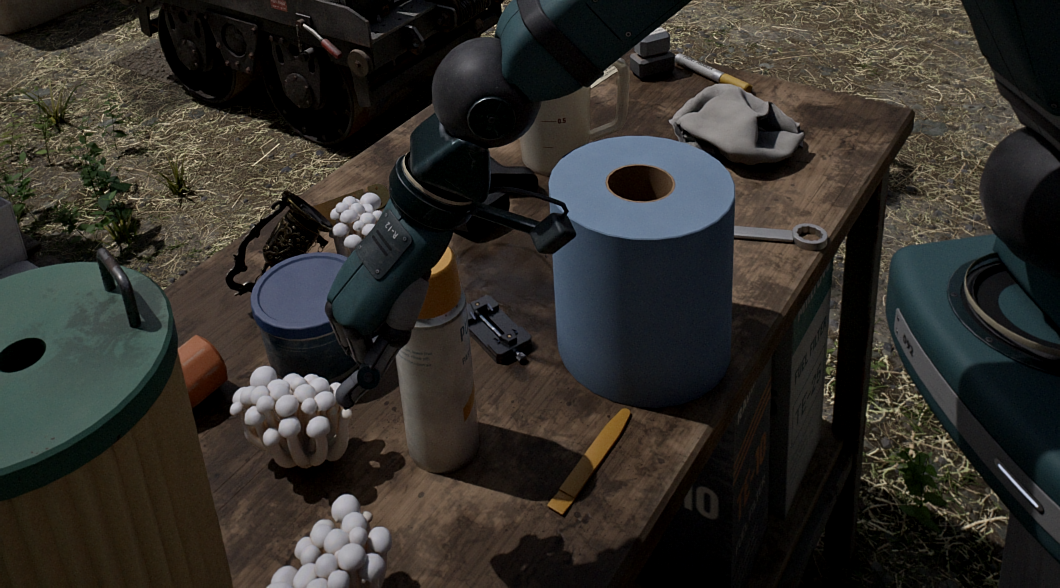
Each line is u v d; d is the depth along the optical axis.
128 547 0.480
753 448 1.272
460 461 0.860
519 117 0.644
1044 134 0.698
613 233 0.845
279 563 0.798
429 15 2.853
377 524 0.822
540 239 0.653
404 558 0.791
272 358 0.970
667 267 0.845
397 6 2.874
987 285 0.798
